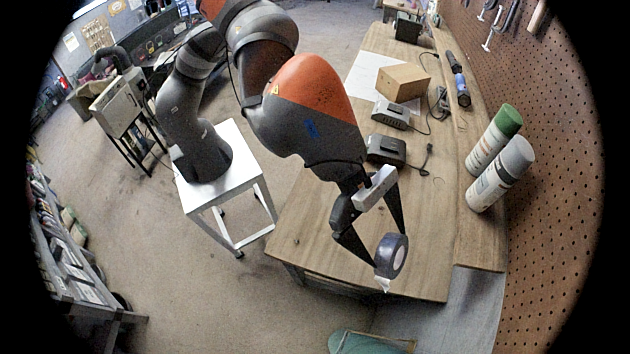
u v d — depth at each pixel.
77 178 1.849
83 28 2.244
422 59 1.310
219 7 0.327
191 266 1.449
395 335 0.802
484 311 0.344
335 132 0.323
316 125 0.312
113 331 0.748
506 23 0.343
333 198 0.747
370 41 1.409
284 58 0.386
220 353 1.105
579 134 0.163
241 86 0.343
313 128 0.313
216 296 1.345
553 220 0.213
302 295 1.384
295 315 1.306
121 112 1.275
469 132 0.550
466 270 0.518
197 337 1.150
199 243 1.553
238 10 0.321
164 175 1.882
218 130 1.068
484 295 0.377
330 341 1.080
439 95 1.023
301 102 0.298
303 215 0.715
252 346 1.164
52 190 1.643
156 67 1.488
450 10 1.016
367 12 4.464
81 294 0.619
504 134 0.338
